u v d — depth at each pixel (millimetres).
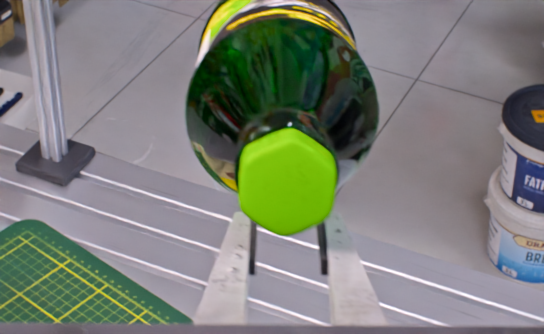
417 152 2502
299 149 294
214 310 269
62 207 1122
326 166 296
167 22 2908
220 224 1107
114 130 2540
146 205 1127
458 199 2378
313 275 1054
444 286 1047
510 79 2739
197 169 2437
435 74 2748
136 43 2826
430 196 2384
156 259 1066
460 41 2869
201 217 1128
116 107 2609
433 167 2462
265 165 295
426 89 2697
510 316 1030
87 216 1112
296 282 1057
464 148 2518
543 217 2078
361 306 271
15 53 2777
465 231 2299
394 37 2877
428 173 2445
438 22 2940
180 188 1149
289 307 1021
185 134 2534
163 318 1003
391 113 2616
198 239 1089
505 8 3004
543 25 2940
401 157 2487
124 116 2582
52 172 1145
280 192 297
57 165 1154
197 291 1034
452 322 1011
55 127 1133
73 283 1035
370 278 1053
